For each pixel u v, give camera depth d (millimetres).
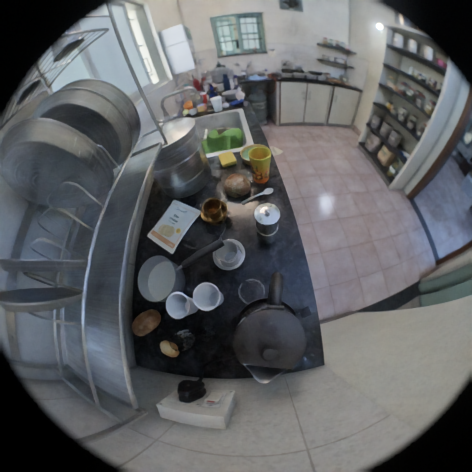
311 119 2130
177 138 411
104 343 150
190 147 471
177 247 529
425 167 978
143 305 445
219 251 451
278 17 767
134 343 382
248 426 122
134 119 224
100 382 112
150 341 387
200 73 1583
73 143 98
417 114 756
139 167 324
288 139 2073
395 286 1031
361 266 1184
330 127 2212
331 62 1309
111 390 109
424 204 1342
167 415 124
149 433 68
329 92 1632
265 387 260
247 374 330
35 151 57
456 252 654
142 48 489
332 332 650
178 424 112
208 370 342
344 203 1488
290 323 220
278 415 144
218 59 1491
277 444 72
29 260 59
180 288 434
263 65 1643
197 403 162
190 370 342
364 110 1670
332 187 1596
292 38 1128
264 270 463
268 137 2135
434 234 1133
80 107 101
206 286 393
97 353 140
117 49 238
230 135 906
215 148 1076
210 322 409
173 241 527
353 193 1534
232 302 431
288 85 1607
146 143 425
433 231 1153
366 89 1362
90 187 182
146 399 166
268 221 381
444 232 1098
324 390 189
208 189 632
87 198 208
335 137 2054
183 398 164
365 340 383
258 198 582
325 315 1061
